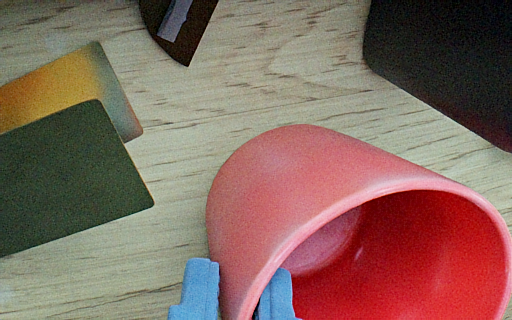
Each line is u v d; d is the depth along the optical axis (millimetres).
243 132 323
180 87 309
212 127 317
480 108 253
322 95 334
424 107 356
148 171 310
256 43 317
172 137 311
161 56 303
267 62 321
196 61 309
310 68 329
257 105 323
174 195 317
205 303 225
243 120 322
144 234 315
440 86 276
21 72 283
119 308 318
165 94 307
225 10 309
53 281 304
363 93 342
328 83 334
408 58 298
